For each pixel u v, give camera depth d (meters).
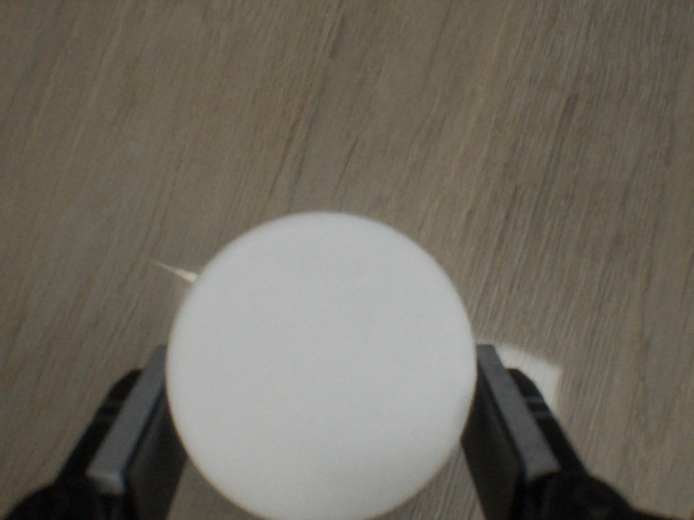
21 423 0.257
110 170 0.280
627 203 0.307
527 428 0.085
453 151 0.301
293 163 0.290
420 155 0.298
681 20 0.329
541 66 0.314
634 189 0.308
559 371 0.288
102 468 0.075
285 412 0.091
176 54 0.293
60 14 0.290
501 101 0.308
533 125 0.308
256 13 0.301
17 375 0.260
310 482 0.090
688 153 0.316
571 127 0.310
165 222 0.278
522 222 0.298
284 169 0.289
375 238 0.098
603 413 0.287
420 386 0.094
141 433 0.082
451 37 0.311
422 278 0.097
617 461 0.283
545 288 0.294
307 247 0.096
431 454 0.093
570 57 0.317
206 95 0.291
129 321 0.269
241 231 0.282
